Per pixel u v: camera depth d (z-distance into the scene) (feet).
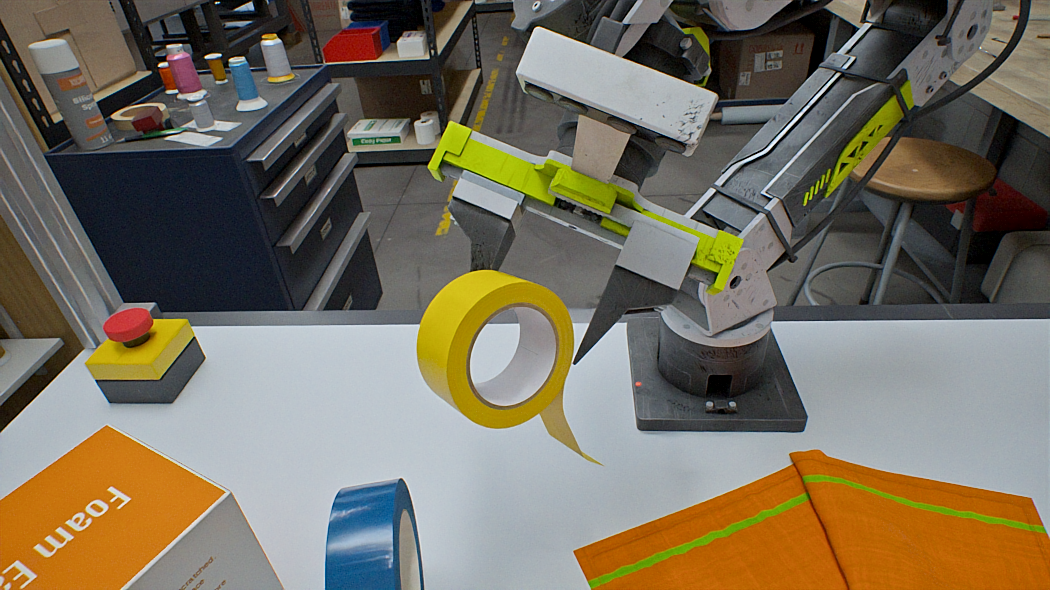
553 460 1.680
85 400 2.002
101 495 1.187
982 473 1.558
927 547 1.391
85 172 4.078
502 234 1.147
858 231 8.178
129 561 1.066
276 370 2.064
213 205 4.171
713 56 13.965
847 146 1.510
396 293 7.679
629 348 1.977
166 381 1.930
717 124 11.661
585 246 8.313
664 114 0.898
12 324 4.768
